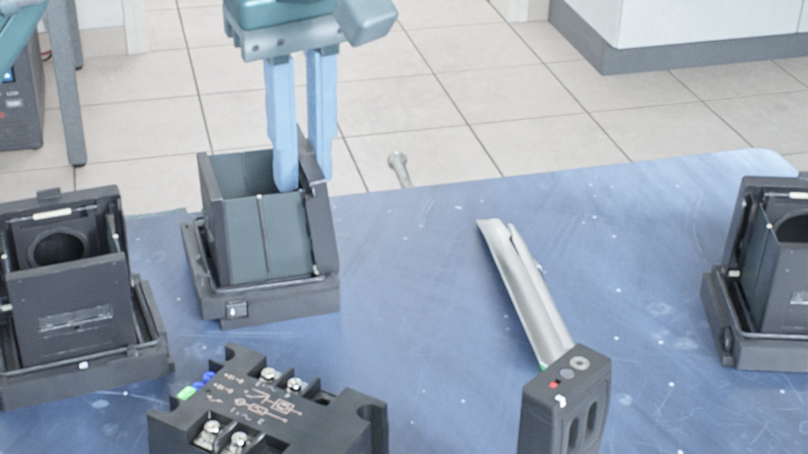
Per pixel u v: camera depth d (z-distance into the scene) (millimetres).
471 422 642
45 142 2562
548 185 876
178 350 695
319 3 640
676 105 2764
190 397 595
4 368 644
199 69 2917
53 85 2823
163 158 2504
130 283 715
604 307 739
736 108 2753
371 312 731
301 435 571
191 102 2749
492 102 2767
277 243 716
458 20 3228
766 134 2636
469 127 2654
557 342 676
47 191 667
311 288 722
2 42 403
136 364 651
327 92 694
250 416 583
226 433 573
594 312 734
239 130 2624
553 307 687
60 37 2300
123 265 632
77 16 2848
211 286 708
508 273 750
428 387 668
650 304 742
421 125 2657
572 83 2868
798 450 625
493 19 3237
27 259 681
